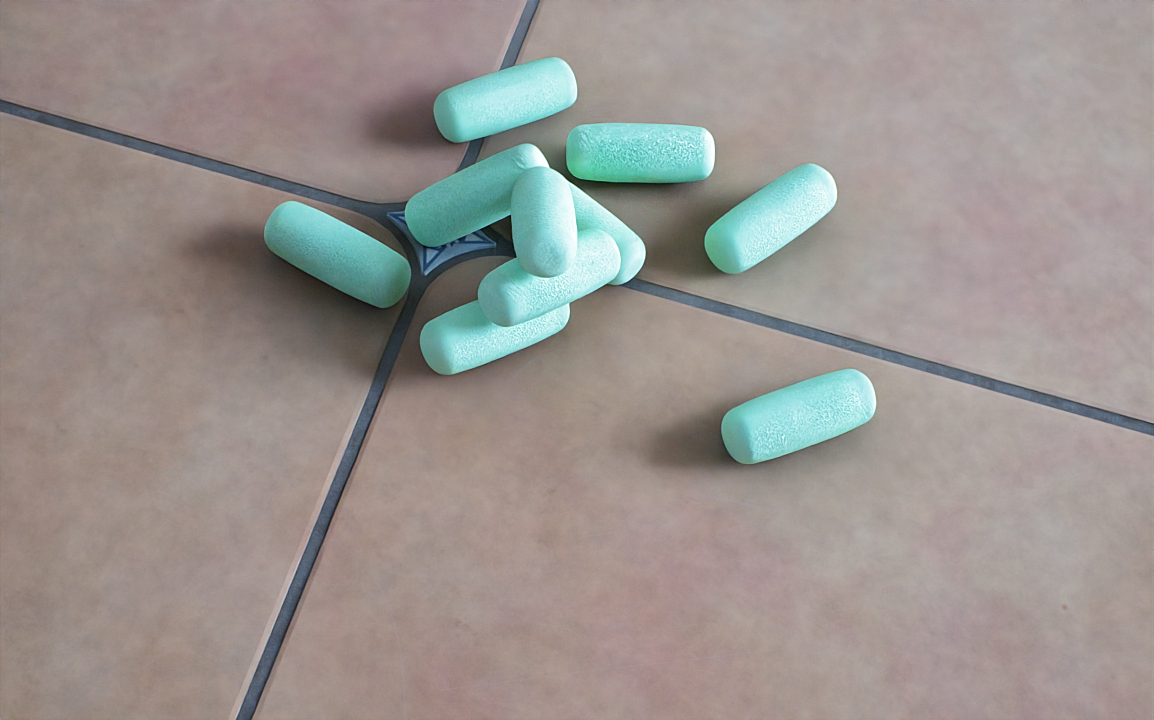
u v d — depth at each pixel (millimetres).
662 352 1079
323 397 1049
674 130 1115
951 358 1090
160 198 1107
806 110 1171
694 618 1000
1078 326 1107
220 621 981
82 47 1157
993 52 1204
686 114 1164
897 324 1099
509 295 1015
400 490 1025
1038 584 1023
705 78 1178
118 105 1138
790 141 1159
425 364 1064
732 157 1150
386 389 1055
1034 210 1146
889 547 1028
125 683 961
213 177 1117
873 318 1100
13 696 954
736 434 1023
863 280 1112
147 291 1075
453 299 1087
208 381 1050
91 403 1038
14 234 1088
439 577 1001
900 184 1148
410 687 970
